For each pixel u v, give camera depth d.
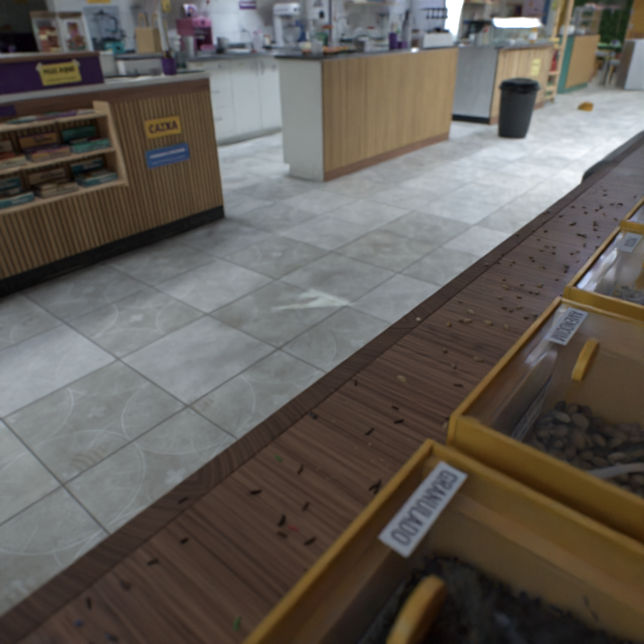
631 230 0.426
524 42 6.549
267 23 6.125
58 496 1.440
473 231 3.184
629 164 0.708
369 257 2.859
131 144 2.769
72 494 1.448
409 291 2.497
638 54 9.066
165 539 0.202
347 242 3.054
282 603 0.156
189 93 2.938
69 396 1.830
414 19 7.893
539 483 0.213
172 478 1.494
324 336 2.155
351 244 3.027
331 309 2.353
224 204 3.728
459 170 4.470
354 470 0.232
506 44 6.042
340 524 0.207
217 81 5.140
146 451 1.590
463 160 4.784
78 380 1.913
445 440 0.248
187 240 3.125
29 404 1.796
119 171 2.637
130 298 2.478
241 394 1.829
